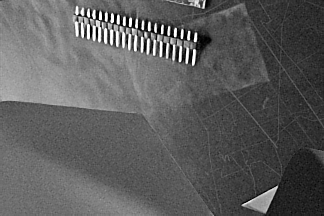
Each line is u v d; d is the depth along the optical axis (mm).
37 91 233
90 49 218
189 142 206
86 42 218
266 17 186
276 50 186
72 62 223
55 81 228
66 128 52
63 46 223
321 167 60
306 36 181
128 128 55
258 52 189
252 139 196
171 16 201
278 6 183
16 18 231
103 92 219
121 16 210
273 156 193
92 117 56
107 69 216
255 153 196
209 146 203
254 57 190
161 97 208
